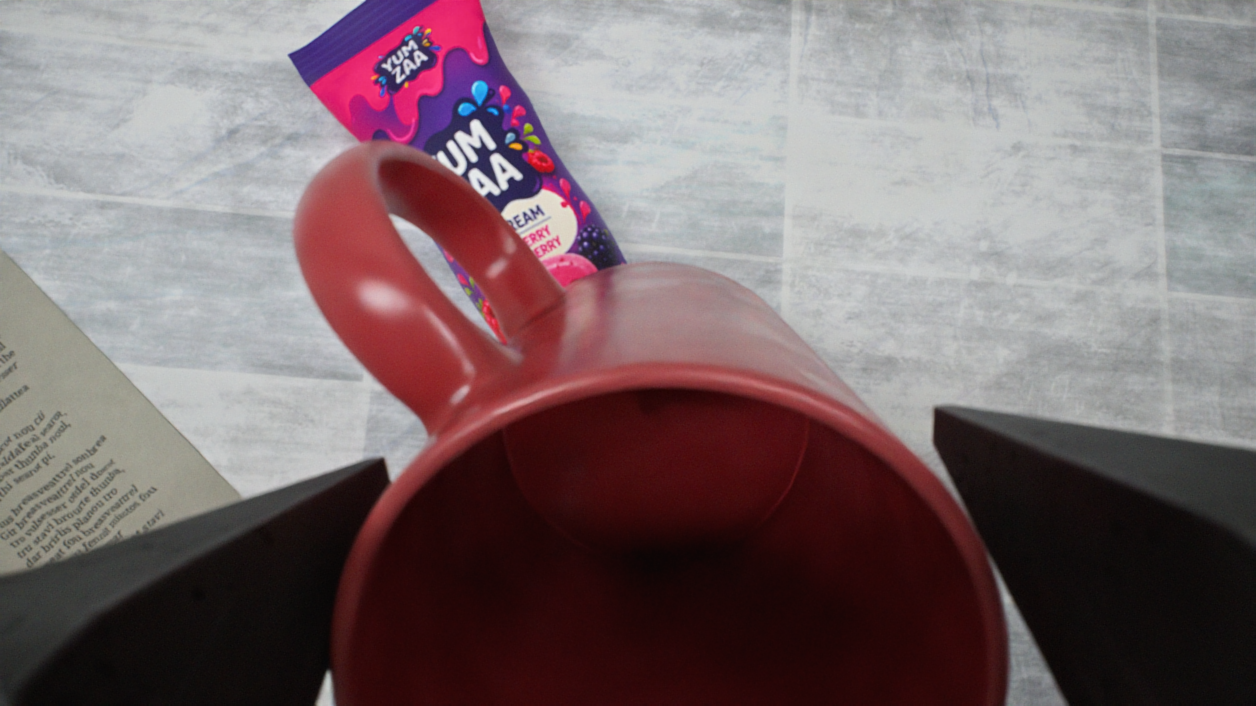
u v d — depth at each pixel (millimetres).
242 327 217
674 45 243
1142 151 250
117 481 208
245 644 72
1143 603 58
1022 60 252
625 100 238
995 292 238
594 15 242
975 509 91
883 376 231
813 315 232
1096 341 238
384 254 87
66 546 203
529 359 93
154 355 214
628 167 235
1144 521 57
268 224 223
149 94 226
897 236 238
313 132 228
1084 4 257
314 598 85
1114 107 252
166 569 63
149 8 230
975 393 232
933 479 78
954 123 246
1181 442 69
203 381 214
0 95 222
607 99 238
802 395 76
